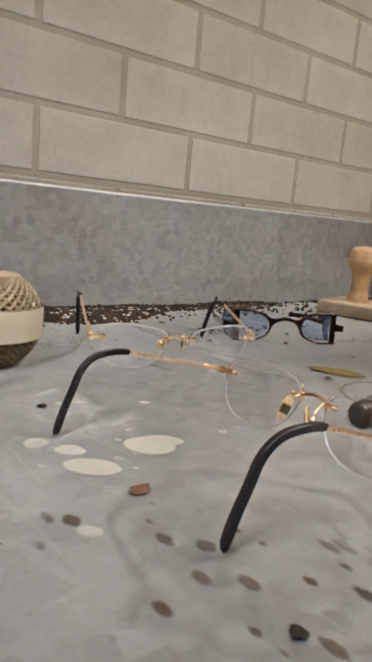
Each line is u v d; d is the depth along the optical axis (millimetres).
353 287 808
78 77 629
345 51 891
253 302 836
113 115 665
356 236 974
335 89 895
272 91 813
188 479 252
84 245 652
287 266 879
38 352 452
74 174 650
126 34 654
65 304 652
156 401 356
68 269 645
